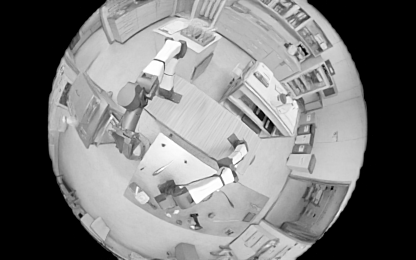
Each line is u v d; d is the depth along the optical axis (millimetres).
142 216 1225
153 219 1276
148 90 301
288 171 2205
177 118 732
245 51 2185
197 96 786
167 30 801
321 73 1064
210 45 959
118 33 1013
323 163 1330
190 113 759
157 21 1683
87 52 1007
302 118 2438
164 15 1579
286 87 2182
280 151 2146
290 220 2271
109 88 1332
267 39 1483
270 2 672
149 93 309
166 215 629
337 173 759
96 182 1034
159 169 658
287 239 733
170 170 699
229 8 1207
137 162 1387
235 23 1531
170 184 473
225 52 2040
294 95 2121
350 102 732
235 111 1694
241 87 1028
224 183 388
